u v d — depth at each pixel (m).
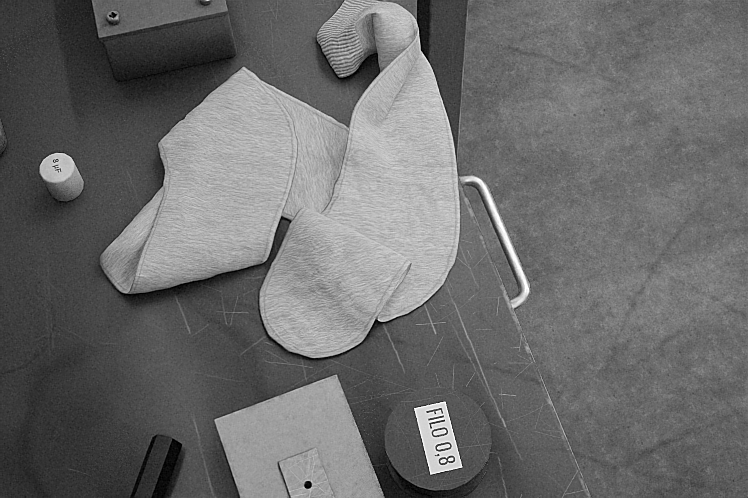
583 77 2.002
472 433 0.718
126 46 0.840
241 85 0.851
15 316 0.793
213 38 0.856
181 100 0.866
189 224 0.804
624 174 1.918
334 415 0.737
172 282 0.788
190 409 0.761
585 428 1.733
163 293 0.798
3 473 0.746
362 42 0.858
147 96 0.868
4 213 0.828
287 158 0.836
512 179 1.919
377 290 0.779
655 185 1.908
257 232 0.798
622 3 2.068
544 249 1.862
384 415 0.756
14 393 0.769
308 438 0.731
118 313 0.792
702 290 1.825
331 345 0.775
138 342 0.783
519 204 1.899
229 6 0.902
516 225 1.882
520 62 2.019
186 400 0.764
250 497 0.716
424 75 0.864
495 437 0.748
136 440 0.753
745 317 1.803
